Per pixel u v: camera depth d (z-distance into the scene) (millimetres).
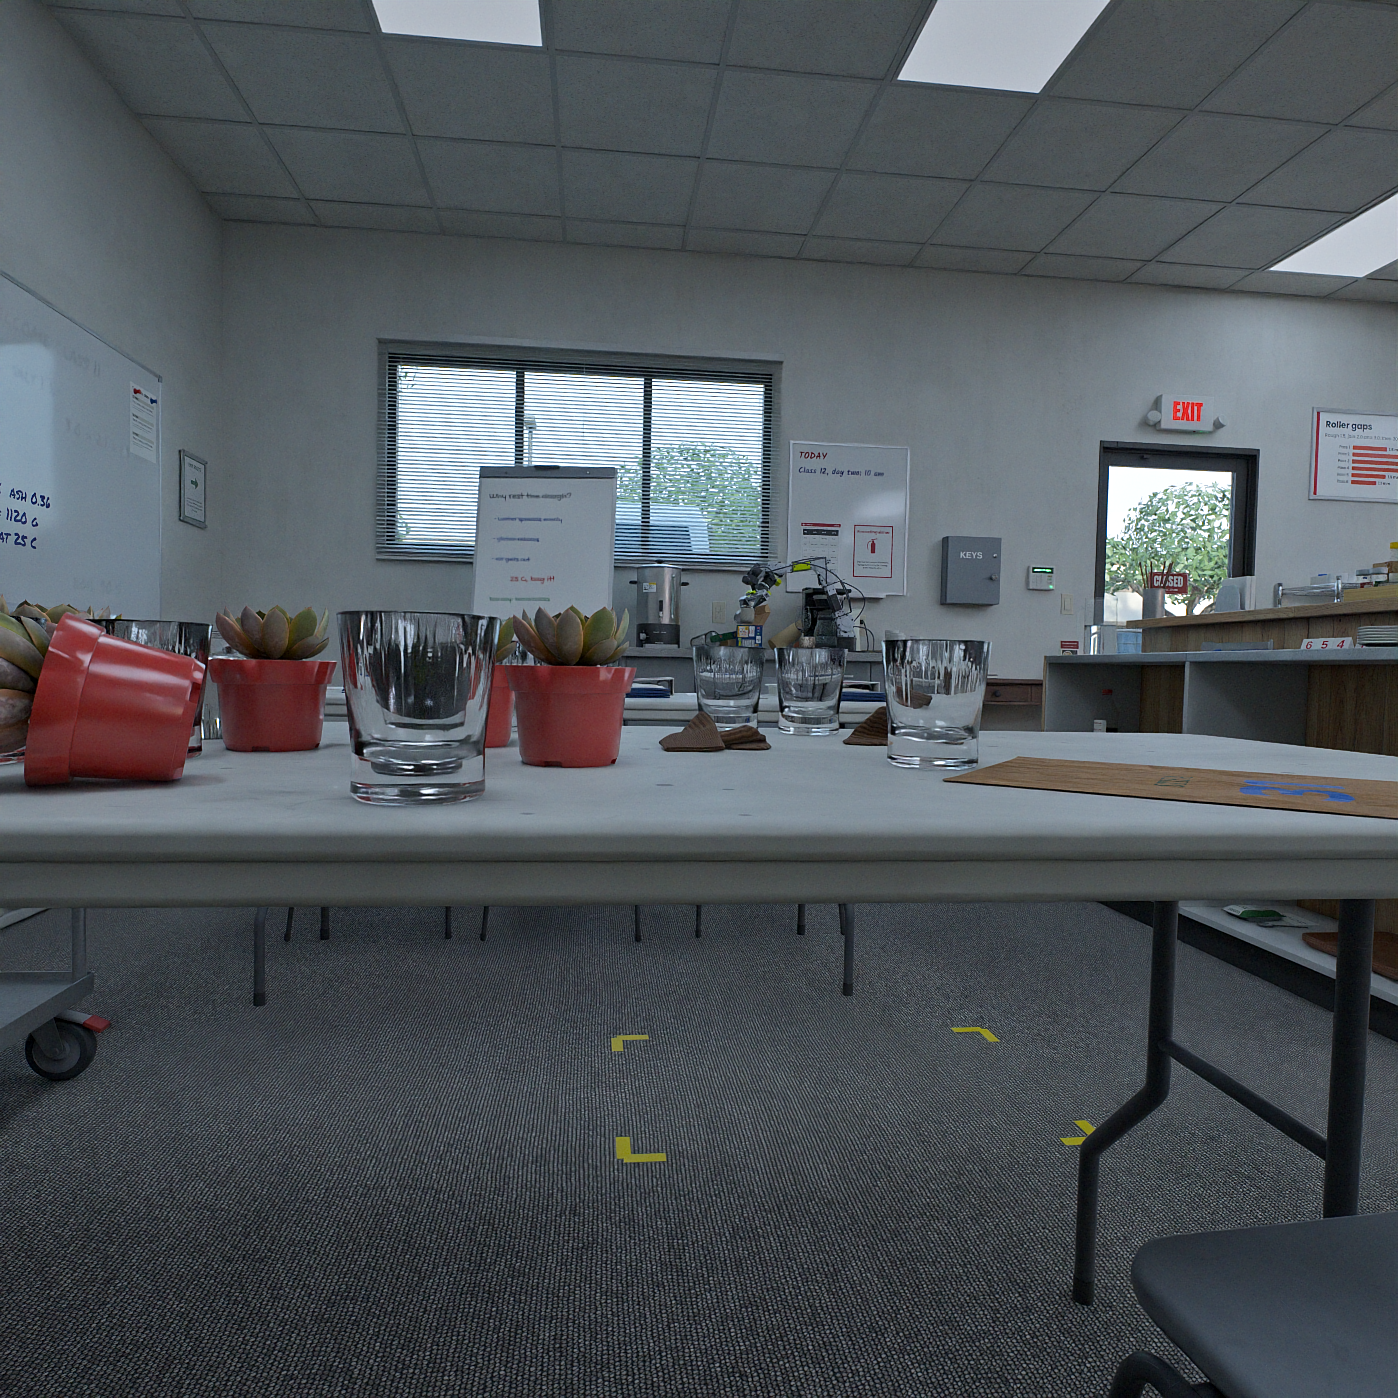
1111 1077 1865
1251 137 3652
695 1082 1807
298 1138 1560
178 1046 1919
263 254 4548
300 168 4038
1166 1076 1035
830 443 4878
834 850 469
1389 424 5234
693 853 462
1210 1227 1358
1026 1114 1701
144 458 3765
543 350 4705
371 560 4668
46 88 3066
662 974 2441
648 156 3881
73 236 3245
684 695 2635
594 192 4200
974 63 3238
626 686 712
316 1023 2059
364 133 3749
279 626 755
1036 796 586
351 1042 1961
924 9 2980
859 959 2603
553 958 2556
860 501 4914
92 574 3390
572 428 4709
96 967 2395
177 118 3664
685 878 465
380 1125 1611
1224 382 5120
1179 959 2659
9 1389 1008
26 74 2957
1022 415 5003
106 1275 1200
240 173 4088
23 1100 1669
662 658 4254
